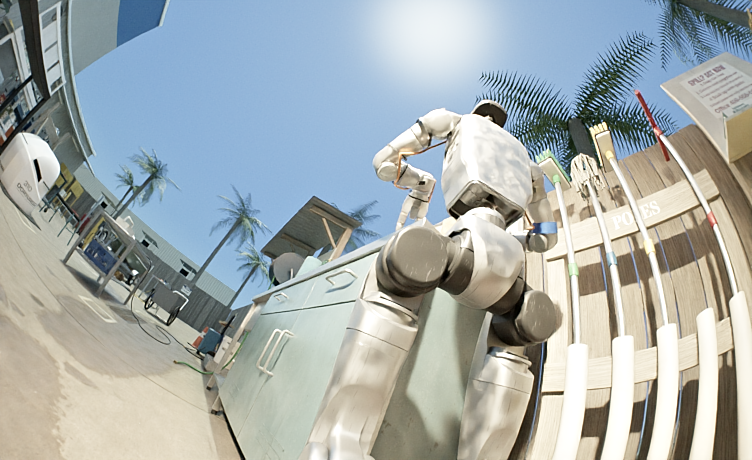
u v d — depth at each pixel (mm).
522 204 438
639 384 449
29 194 1053
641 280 638
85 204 7838
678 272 494
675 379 236
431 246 348
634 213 585
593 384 471
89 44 7711
